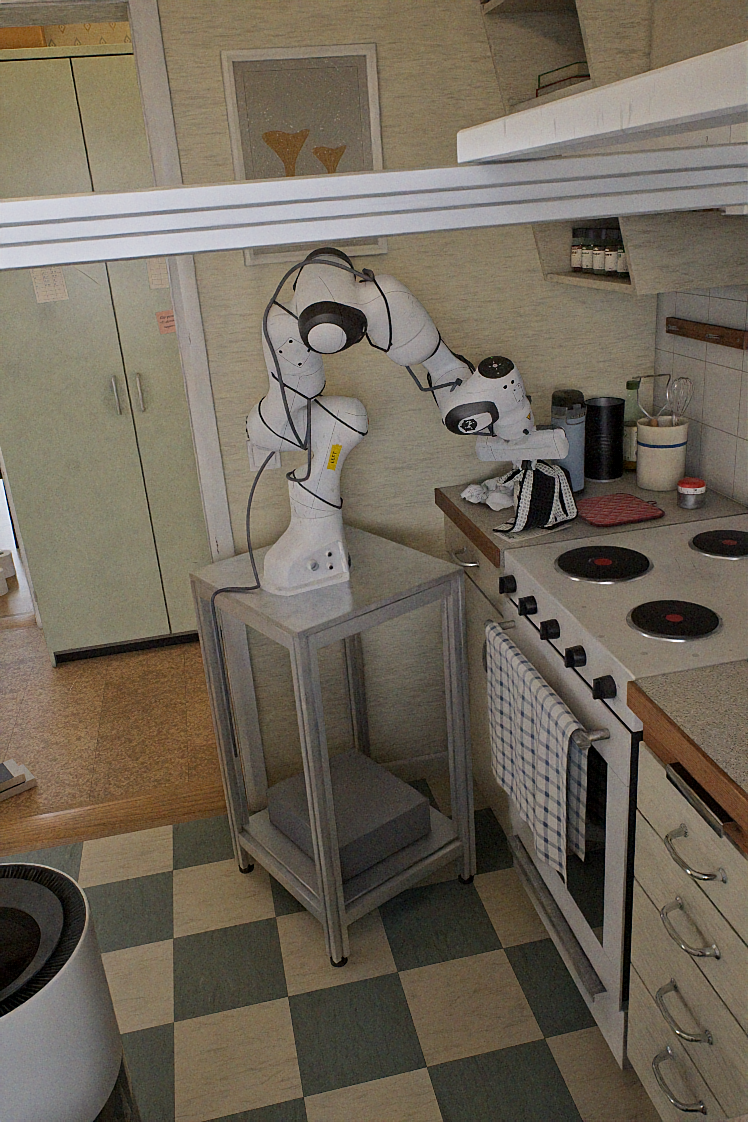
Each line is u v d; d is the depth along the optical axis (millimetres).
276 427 1841
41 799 2761
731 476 2121
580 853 1629
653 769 1390
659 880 1427
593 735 1501
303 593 1910
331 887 1972
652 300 2339
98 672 3519
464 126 2098
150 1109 1767
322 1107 1743
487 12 1985
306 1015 1945
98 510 3390
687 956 1369
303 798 2249
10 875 996
